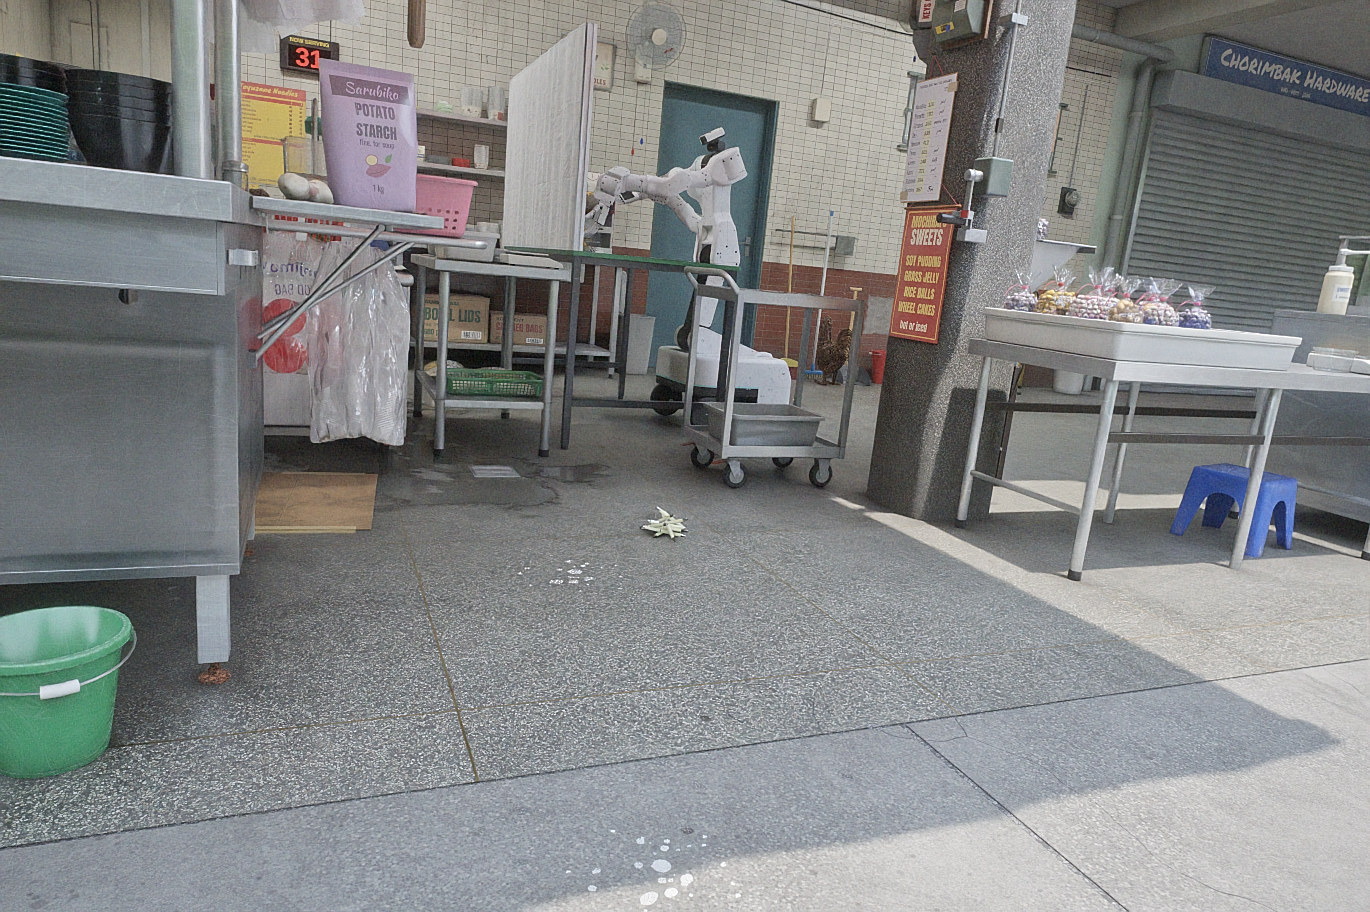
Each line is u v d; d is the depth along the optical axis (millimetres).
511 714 1533
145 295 1350
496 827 1229
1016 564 2678
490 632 1853
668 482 3286
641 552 2459
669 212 6651
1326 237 9286
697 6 6269
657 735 1510
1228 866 1297
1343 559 3098
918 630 2085
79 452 1366
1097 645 2097
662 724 1547
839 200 7047
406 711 1510
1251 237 8865
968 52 2828
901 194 3134
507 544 2420
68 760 1256
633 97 6244
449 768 1357
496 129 5947
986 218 2883
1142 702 1814
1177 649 2120
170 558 1448
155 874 1081
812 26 6627
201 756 1328
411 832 1202
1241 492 3055
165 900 1041
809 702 1679
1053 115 2894
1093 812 1403
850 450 4256
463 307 5670
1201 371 2526
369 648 1729
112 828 1154
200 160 1361
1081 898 1197
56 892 1037
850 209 7103
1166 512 3569
